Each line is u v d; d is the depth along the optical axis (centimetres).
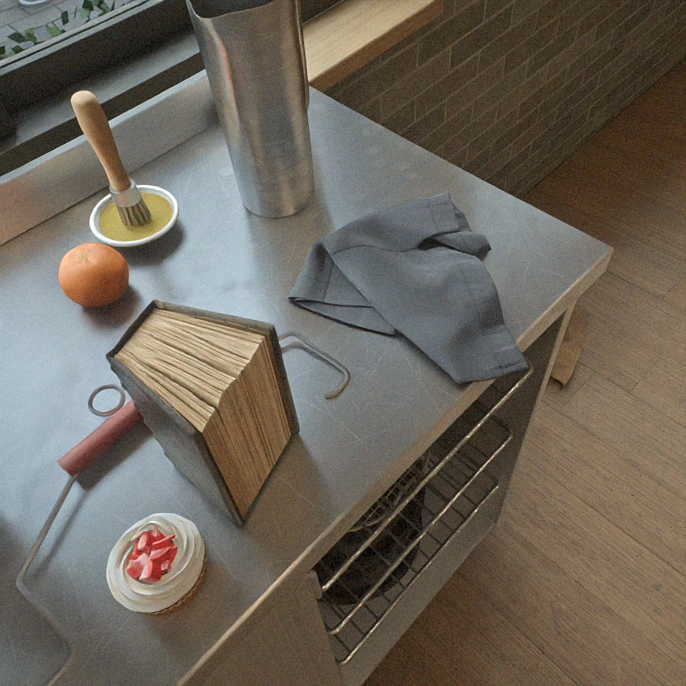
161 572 44.1
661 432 147.6
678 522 135.6
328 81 98.3
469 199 71.4
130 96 89.9
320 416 56.0
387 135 79.0
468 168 161.7
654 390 154.1
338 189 73.7
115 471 54.1
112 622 47.1
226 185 75.1
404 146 77.6
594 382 156.2
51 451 55.6
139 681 44.8
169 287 66.1
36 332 63.4
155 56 93.6
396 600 99.0
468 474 118.0
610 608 126.6
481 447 107.7
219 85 59.6
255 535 50.1
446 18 123.4
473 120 151.1
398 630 112.6
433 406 56.0
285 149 64.6
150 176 76.7
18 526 51.8
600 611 126.3
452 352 57.8
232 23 54.0
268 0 61.5
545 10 147.9
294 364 59.5
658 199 191.8
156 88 92.0
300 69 60.9
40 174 69.5
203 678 46.9
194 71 94.9
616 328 165.3
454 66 133.7
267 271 66.7
